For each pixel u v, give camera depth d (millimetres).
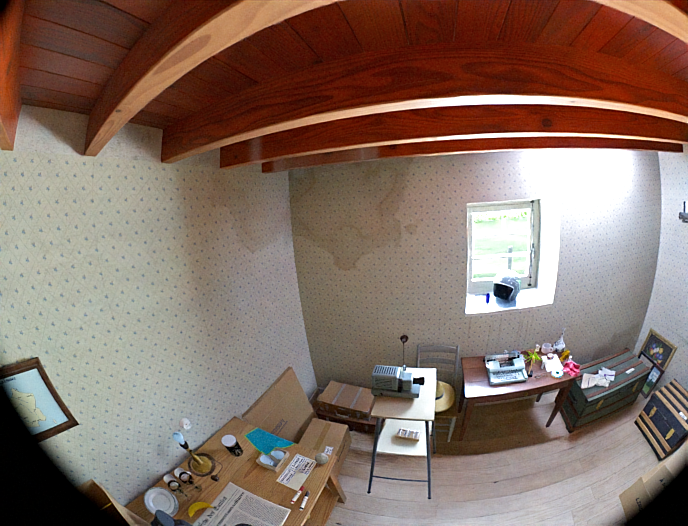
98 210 510
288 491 453
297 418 1402
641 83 349
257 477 496
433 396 883
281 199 1915
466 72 517
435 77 538
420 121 965
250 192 1539
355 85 590
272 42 478
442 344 1718
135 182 705
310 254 1994
